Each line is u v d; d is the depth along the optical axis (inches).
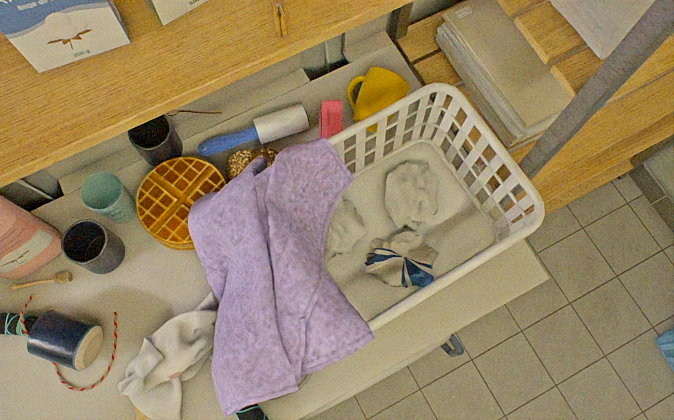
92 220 38.05
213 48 25.73
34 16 22.30
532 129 42.06
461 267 33.39
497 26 43.85
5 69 25.37
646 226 78.87
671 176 74.18
